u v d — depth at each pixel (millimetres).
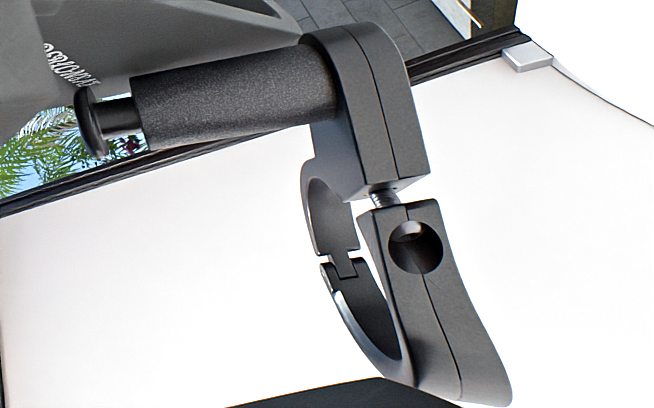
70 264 811
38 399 732
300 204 662
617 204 512
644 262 496
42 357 762
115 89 80
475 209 553
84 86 74
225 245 692
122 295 740
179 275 707
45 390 733
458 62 604
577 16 479
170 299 698
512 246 526
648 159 519
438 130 608
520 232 528
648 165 517
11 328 816
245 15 62
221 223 709
